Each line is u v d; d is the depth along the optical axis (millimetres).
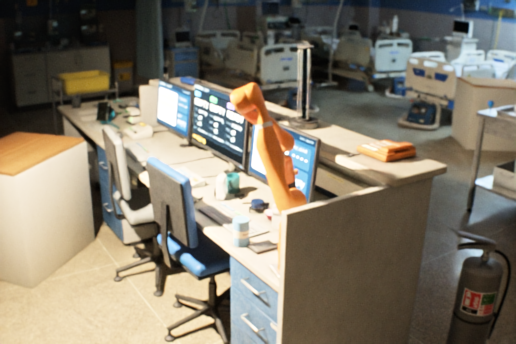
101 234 4078
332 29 10961
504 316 3059
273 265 2172
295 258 1963
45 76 7854
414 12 10331
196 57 9016
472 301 2436
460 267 3642
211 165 3351
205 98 3183
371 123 7384
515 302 3197
